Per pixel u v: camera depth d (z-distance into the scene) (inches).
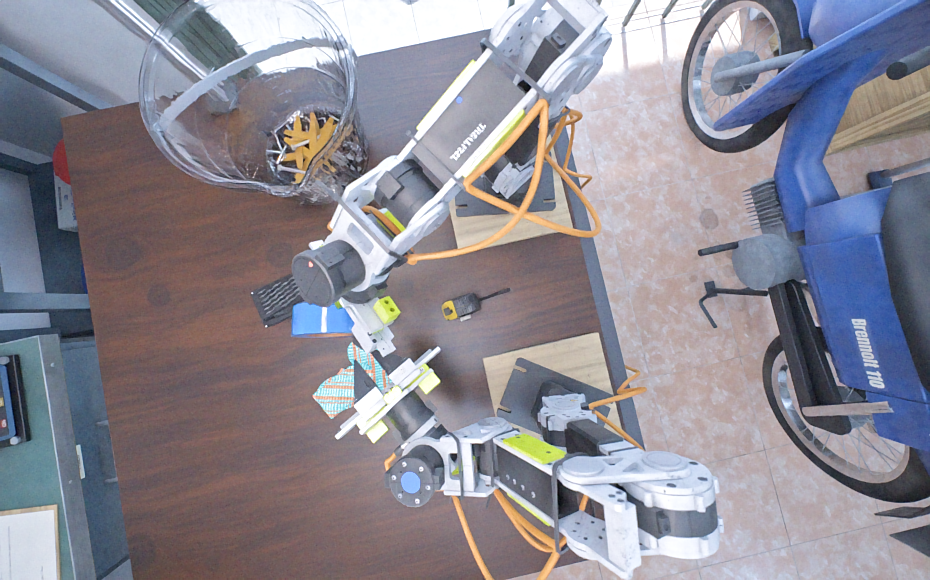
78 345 33.49
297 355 30.15
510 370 29.69
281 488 29.48
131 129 31.28
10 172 53.86
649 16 65.93
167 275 30.51
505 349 30.27
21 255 52.90
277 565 29.11
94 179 30.99
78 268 52.78
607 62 65.42
